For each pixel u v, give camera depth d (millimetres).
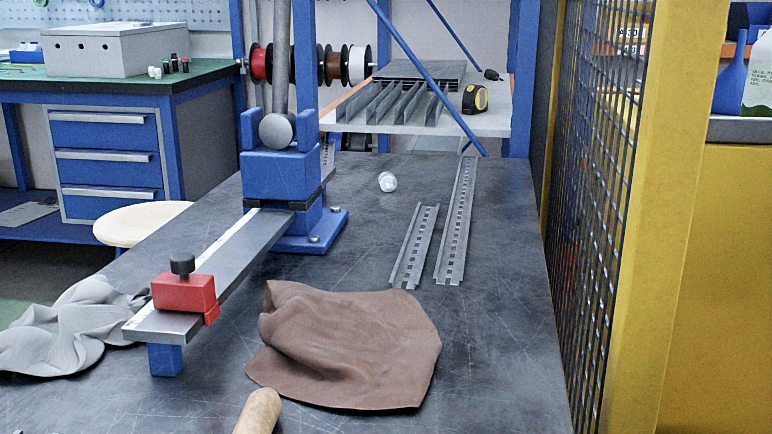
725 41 2222
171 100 2230
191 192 2520
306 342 597
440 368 604
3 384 579
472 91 1535
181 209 1790
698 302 1094
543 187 1725
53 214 2899
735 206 1031
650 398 691
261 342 647
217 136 2729
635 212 639
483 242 898
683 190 612
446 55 2745
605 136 961
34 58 2669
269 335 604
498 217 994
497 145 2840
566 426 526
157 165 2318
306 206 865
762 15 2290
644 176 615
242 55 2831
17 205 3006
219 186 1141
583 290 1101
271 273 801
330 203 1055
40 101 2304
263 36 2841
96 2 2854
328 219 942
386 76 1893
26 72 2419
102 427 523
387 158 1326
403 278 786
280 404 524
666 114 591
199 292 588
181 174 2333
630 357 679
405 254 855
